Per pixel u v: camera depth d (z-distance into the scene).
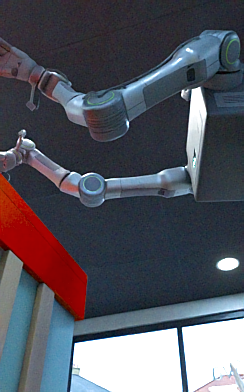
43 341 0.912
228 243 3.732
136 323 4.706
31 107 1.148
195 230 3.592
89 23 2.191
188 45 1.016
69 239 3.744
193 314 4.494
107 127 0.906
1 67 1.143
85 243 3.787
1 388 0.763
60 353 1.010
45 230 1.054
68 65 2.386
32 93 1.151
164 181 1.411
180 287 4.382
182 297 4.555
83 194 1.373
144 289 4.435
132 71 2.406
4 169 1.397
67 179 1.400
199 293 4.474
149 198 3.278
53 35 2.248
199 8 2.114
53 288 1.016
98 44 2.282
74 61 2.366
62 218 3.506
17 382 0.814
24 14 2.163
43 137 2.813
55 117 2.679
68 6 2.125
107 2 2.105
